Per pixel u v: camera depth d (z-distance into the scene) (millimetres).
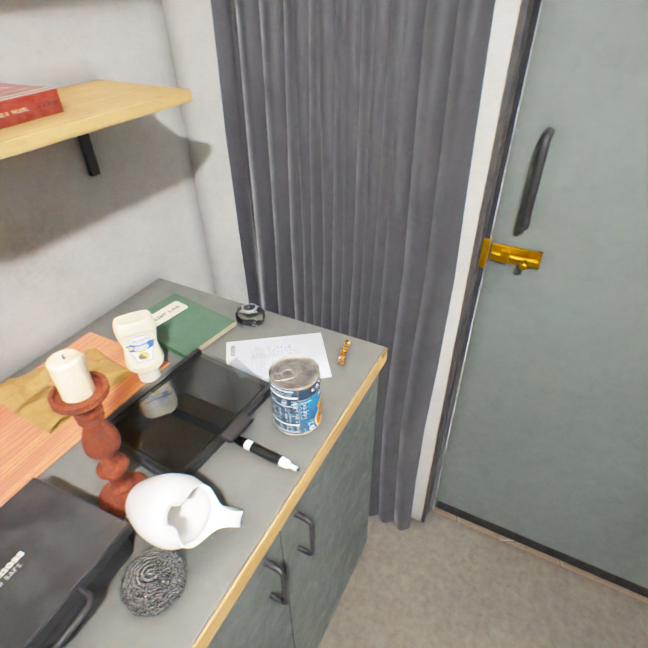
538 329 1143
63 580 579
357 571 1533
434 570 1533
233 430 810
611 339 1073
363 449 1144
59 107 743
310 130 973
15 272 927
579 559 1505
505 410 1322
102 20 949
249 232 1264
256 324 1095
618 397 1142
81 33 919
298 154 1010
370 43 831
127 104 789
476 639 1377
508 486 1477
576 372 1158
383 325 1159
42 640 546
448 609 1441
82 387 593
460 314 1135
